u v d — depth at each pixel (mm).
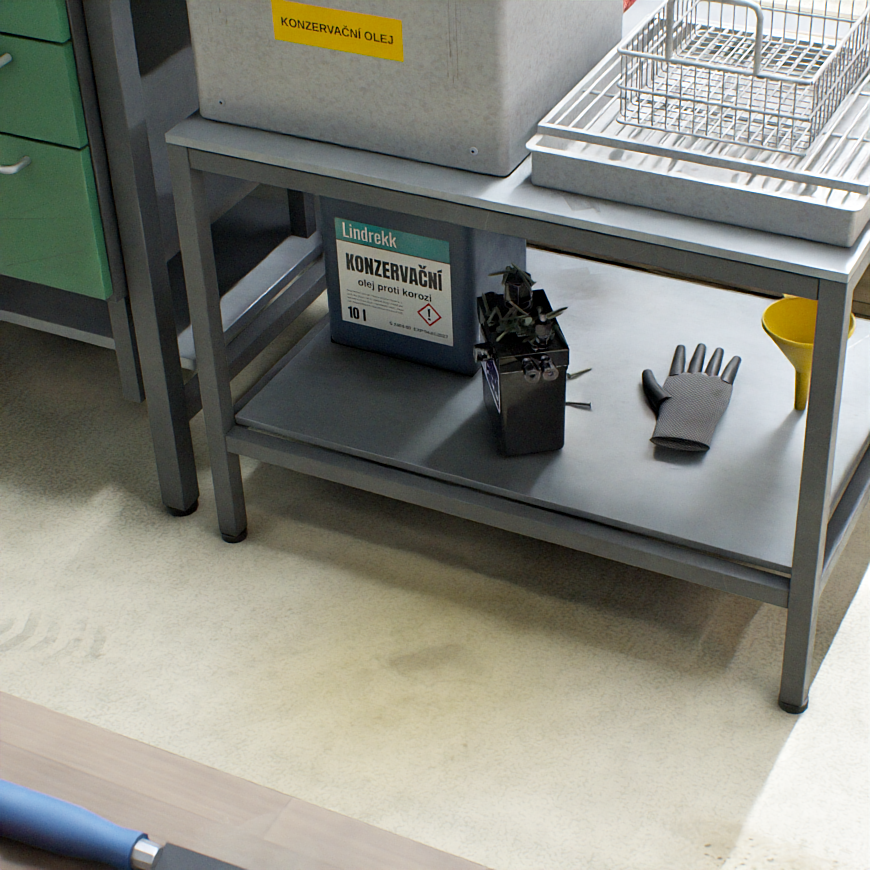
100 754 995
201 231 2293
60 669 2380
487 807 2156
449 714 2285
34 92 2255
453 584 2488
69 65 2212
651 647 2370
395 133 2124
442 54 2035
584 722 2264
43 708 1026
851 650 2351
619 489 2315
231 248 2879
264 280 2795
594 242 2019
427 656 2373
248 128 2224
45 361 2984
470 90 2044
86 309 2746
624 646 2374
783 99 2080
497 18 1979
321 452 2428
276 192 3157
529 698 2302
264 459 2459
